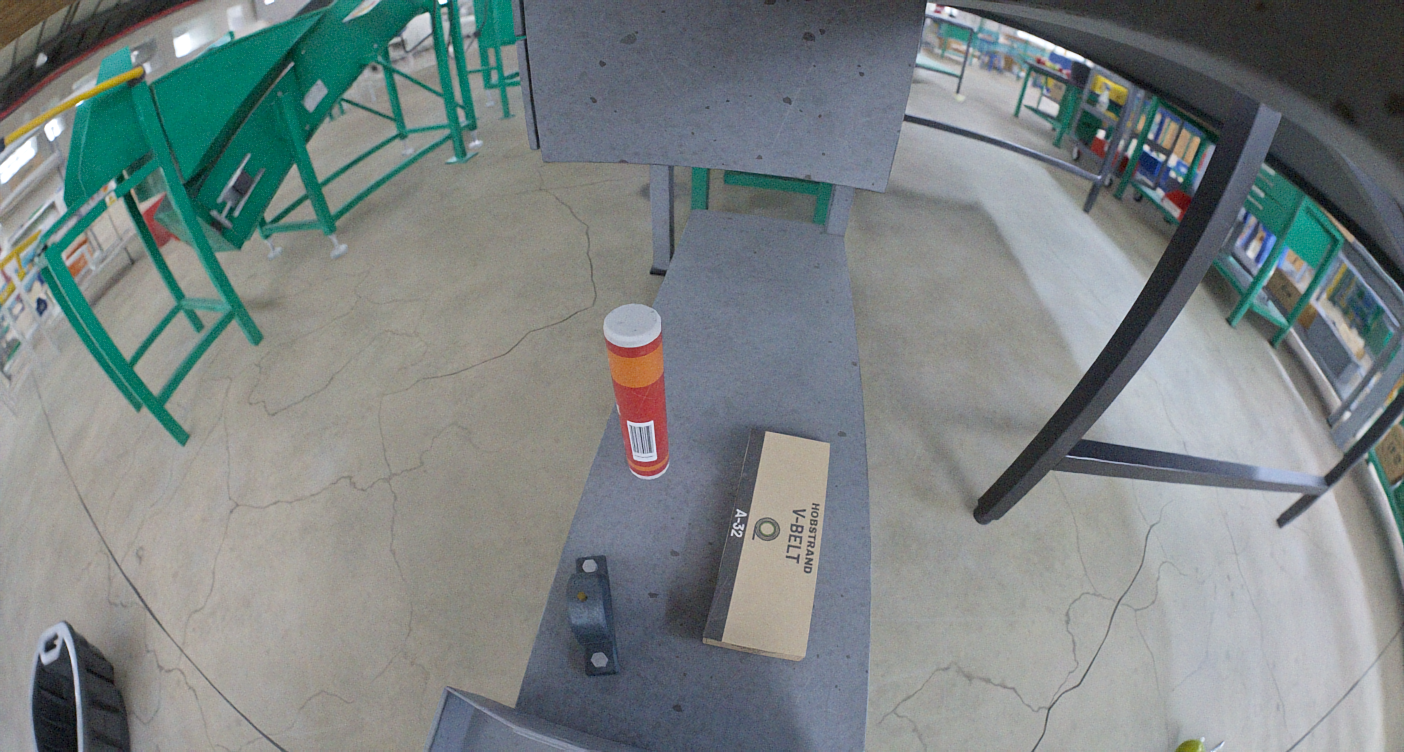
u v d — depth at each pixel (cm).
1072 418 47.5
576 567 45.4
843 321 76.1
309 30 75.6
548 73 38.2
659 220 100.7
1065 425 48.8
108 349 40.7
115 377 59.2
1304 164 34.9
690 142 42.8
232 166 72.4
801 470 52.7
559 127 42.8
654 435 48.3
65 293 25.8
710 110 40.0
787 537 47.0
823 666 40.2
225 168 70.1
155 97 35.8
